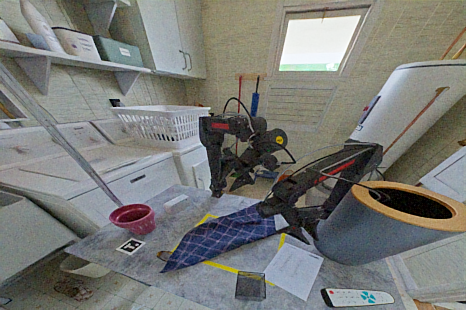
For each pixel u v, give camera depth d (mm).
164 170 989
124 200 796
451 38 1157
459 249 914
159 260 523
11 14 757
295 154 2194
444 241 1003
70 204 594
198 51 1527
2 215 568
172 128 920
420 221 306
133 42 1112
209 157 657
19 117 880
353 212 388
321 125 1829
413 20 1144
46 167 735
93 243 574
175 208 700
